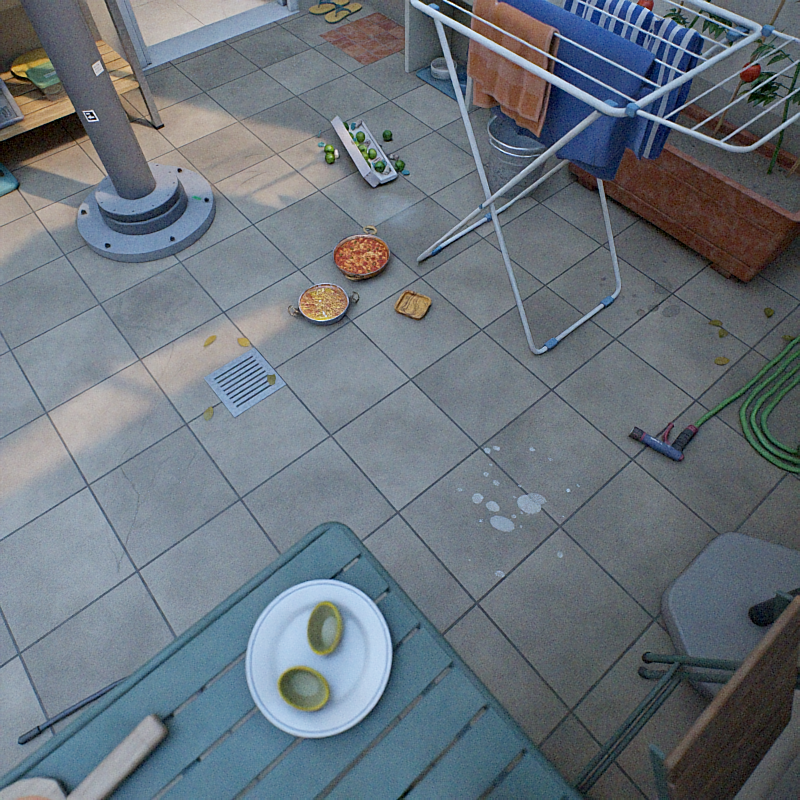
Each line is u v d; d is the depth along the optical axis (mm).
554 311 2035
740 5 1864
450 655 776
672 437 1760
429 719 732
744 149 1024
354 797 688
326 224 2285
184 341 1971
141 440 1764
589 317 2001
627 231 2254
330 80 2852
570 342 1960
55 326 2010
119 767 685
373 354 1937
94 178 2450
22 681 1404
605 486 1674
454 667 765
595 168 1533
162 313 2040
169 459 1729
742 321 2006
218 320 2021
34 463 1724
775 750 1031
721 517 1621
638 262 2163
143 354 1942
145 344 1965
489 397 1842
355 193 2386
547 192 2383
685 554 1565
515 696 1382
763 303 2050
